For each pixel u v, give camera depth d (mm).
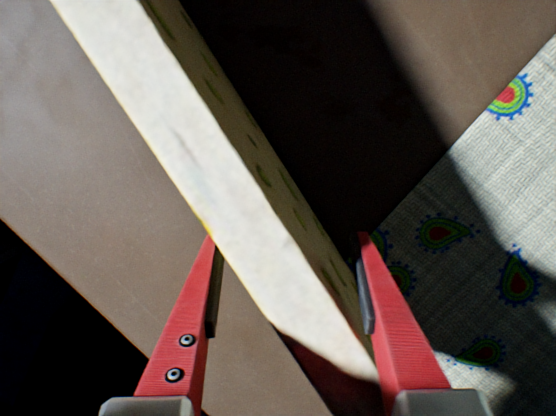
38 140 185
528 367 198
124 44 106
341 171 185
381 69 177
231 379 205
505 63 176
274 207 113
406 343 101
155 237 192
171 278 196
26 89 181
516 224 186
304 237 129
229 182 111
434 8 172
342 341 118
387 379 100
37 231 193
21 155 187
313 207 188
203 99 108
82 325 793
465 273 190
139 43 106
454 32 174
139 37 106
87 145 185
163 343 101
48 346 796
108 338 793
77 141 185
